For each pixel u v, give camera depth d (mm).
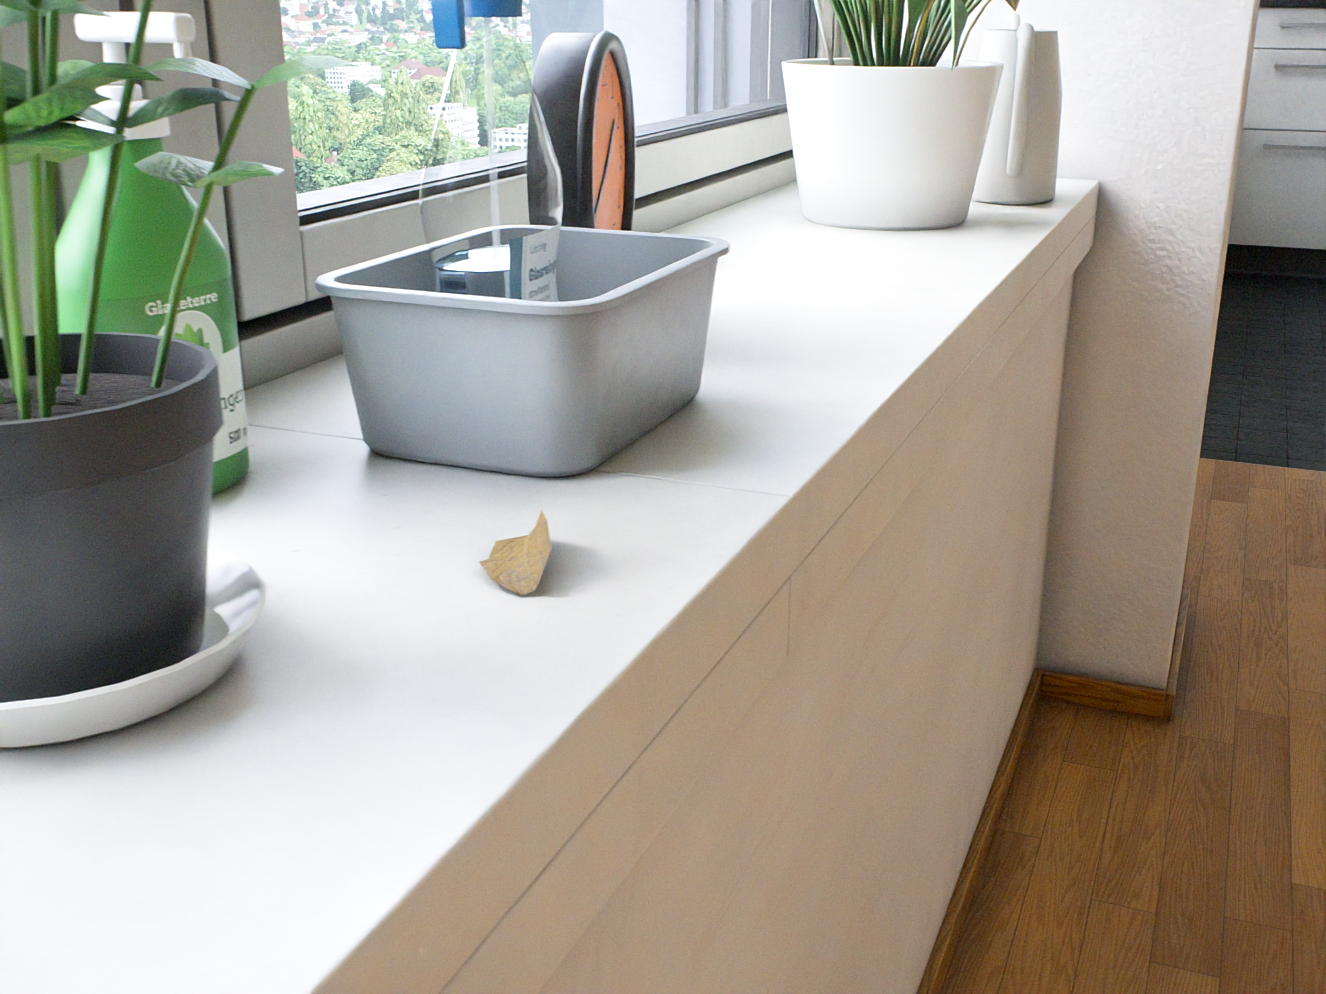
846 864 931
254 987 316
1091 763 1757
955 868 1434
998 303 1099
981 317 1033
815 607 688
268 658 472
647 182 1292
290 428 724
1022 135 1439
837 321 963
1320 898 1495
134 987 316
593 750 448
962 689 1321
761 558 593
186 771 403
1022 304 1224
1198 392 1729
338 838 371
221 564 502
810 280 1102
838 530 711
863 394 786
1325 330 4041
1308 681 1969
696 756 545
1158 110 1656
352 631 492
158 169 440
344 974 326
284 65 438
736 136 1497
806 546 658
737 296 1043
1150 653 1855
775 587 618
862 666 899
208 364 442
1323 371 3598
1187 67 1628
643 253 782
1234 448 2984
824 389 796
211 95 435
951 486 1123
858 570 854
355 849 367
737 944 708
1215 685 1957
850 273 1130
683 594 523
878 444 771
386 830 375
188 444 421
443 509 609
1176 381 1738
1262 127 4667
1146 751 1786
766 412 752
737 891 696
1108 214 1717
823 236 1304
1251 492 2719
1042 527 1792
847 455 709
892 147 1296
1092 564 1857
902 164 1303
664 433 716
